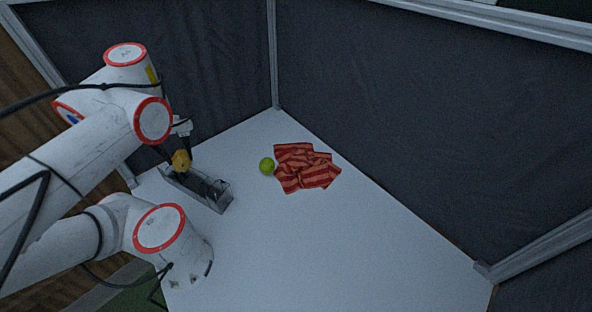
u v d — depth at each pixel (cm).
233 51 88.8
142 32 65.0
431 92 56.2
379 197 80.4
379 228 71.9
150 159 86.2
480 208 58.9
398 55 58.9
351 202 78.7
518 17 37.2
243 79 99.7
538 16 35.7
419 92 58.8
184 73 79.3
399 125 67.9
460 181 59.9
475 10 41.0
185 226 49.5
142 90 44.3
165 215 50.0
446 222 69.0
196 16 73.2
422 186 69.3
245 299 57.2
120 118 32.6
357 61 69.7
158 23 66.4
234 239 68.2
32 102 21.8
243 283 59.8
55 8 51.1
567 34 34.3
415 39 54.3
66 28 53.8
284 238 68.8
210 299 57.0
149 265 148.0
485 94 47.6
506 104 45.7
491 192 55.2
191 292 58.0
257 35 93.1
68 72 58.0
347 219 73.9
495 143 50.2
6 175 23.7
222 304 56.3
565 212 45.2
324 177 85.2
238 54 91.4
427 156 63.8
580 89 37.5
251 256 64.8
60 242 38.4
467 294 59.2
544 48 38.6
